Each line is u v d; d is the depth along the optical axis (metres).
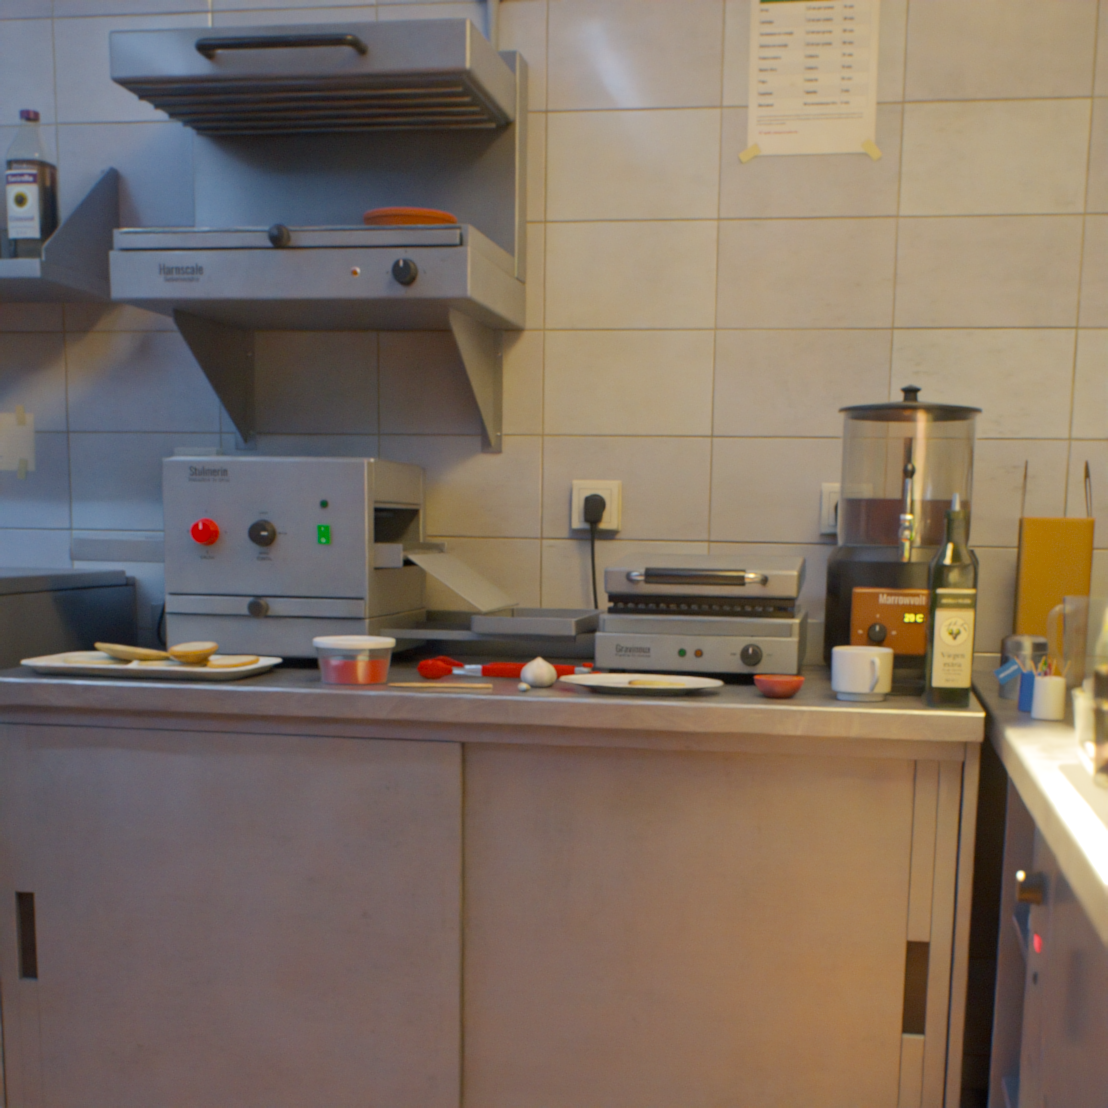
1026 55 2.563
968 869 2.166
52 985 2.435
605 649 2.423
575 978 2.313
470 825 2.302
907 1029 2.256
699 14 2.638
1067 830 1.317
